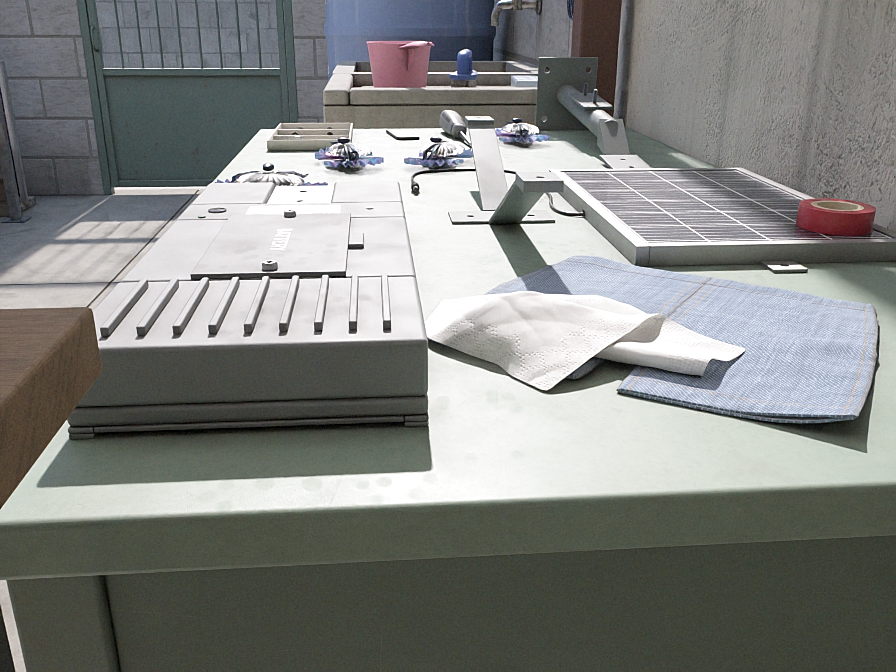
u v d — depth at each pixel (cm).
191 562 34.6
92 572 34.4
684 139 124.6
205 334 40.0
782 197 85.6
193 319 41.9
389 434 40.5
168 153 454.6
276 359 39.3
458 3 260.2
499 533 35.5
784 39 93.7
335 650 40.6
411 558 35.6
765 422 42.0
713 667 43.2
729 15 107.9
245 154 118.9
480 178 88.5
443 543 35.4
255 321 41.3
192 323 41.4
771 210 79.9
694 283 62.1
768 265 67.1
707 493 35.9
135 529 33.9
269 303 44.3
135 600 38.6
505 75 204.8
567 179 93.4
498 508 35.1
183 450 38.9
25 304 287.5
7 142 388.8
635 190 88.5
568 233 77.6
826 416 40.4
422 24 257.8
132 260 340.9
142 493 35.4
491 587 40.1
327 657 40.7
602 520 35.8
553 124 144.7
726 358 48.1
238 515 34.2
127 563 34.4
